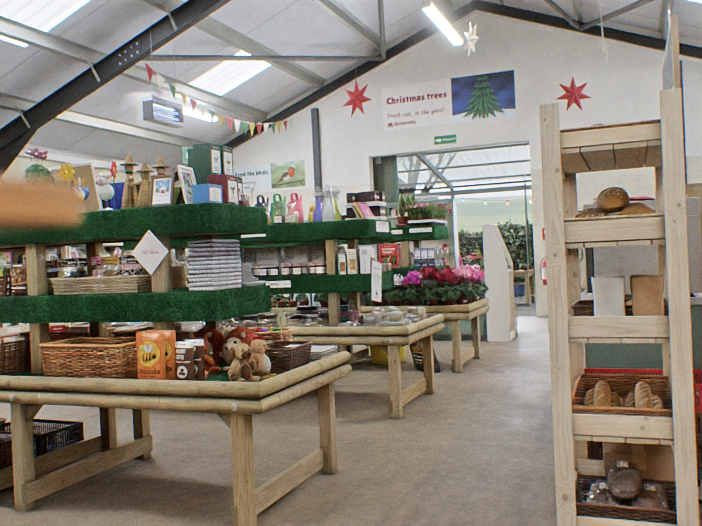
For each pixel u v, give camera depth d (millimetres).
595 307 2633
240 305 3438
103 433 4343
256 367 3181
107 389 3189
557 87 11793
